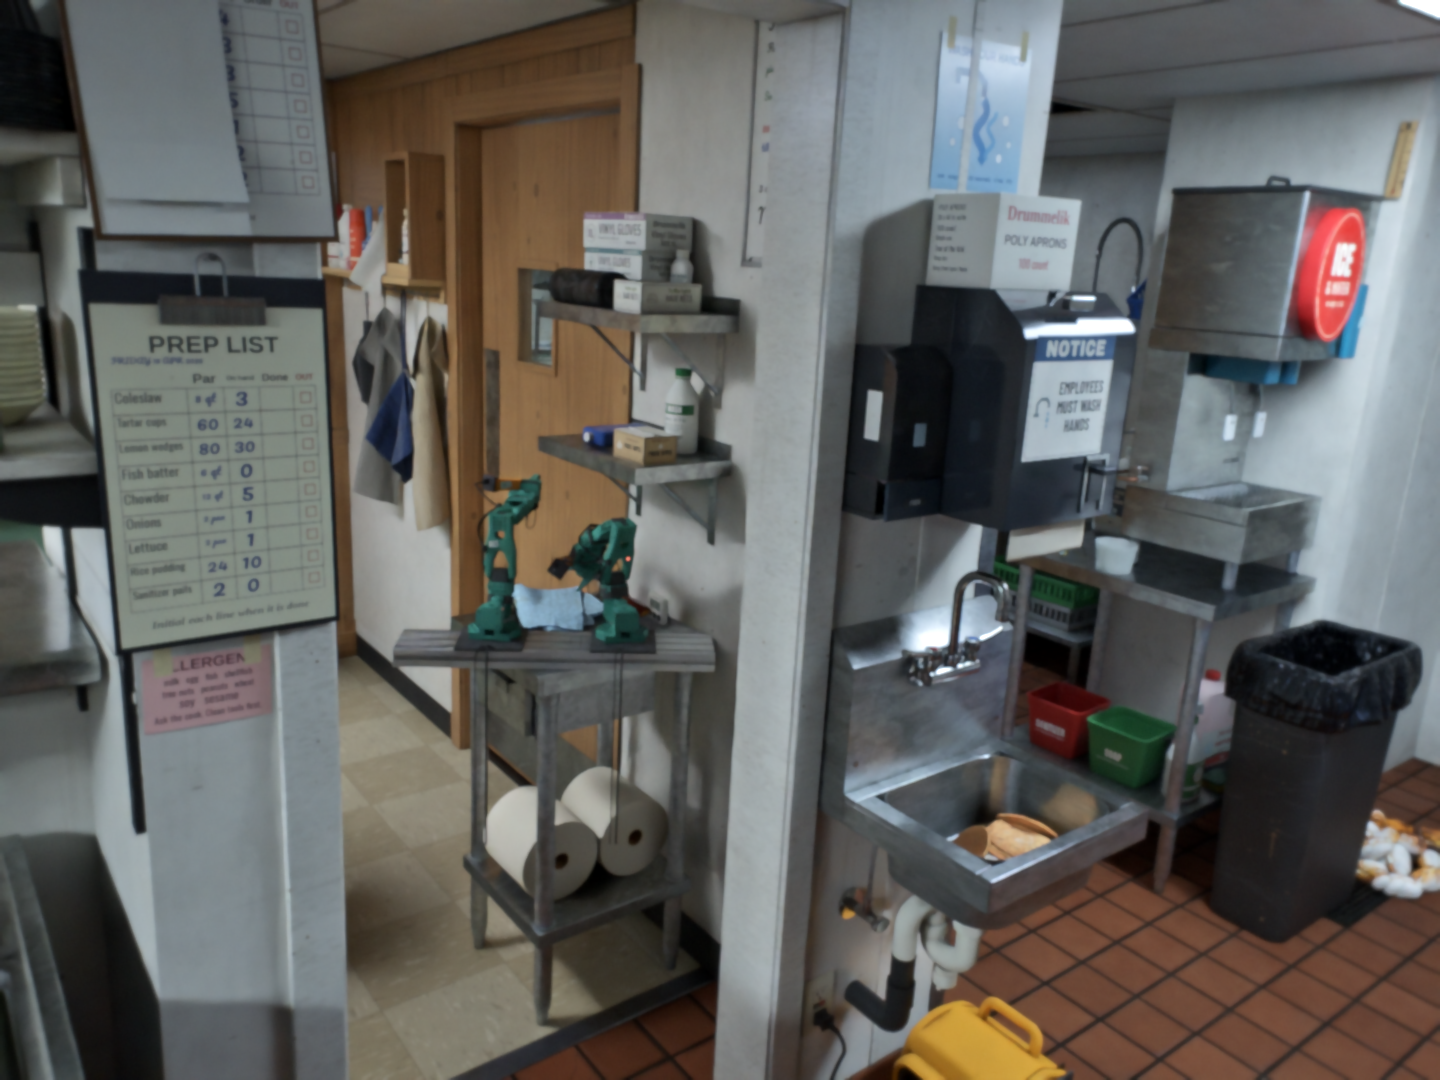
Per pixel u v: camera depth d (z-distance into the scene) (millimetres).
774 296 1716
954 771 1956
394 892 2909
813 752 1840
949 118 1709
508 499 2369
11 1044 1185
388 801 3374
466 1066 2316
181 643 1167
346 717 3945
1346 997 2713
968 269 1675
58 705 1530
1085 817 1890
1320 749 2743
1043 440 1668
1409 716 4006
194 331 1107
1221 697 3280
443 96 3290
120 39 1014
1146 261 4913
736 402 2322
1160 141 4429
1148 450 3076
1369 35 2456
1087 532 3573
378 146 3737
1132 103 3521
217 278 1111
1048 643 5147
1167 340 2996
